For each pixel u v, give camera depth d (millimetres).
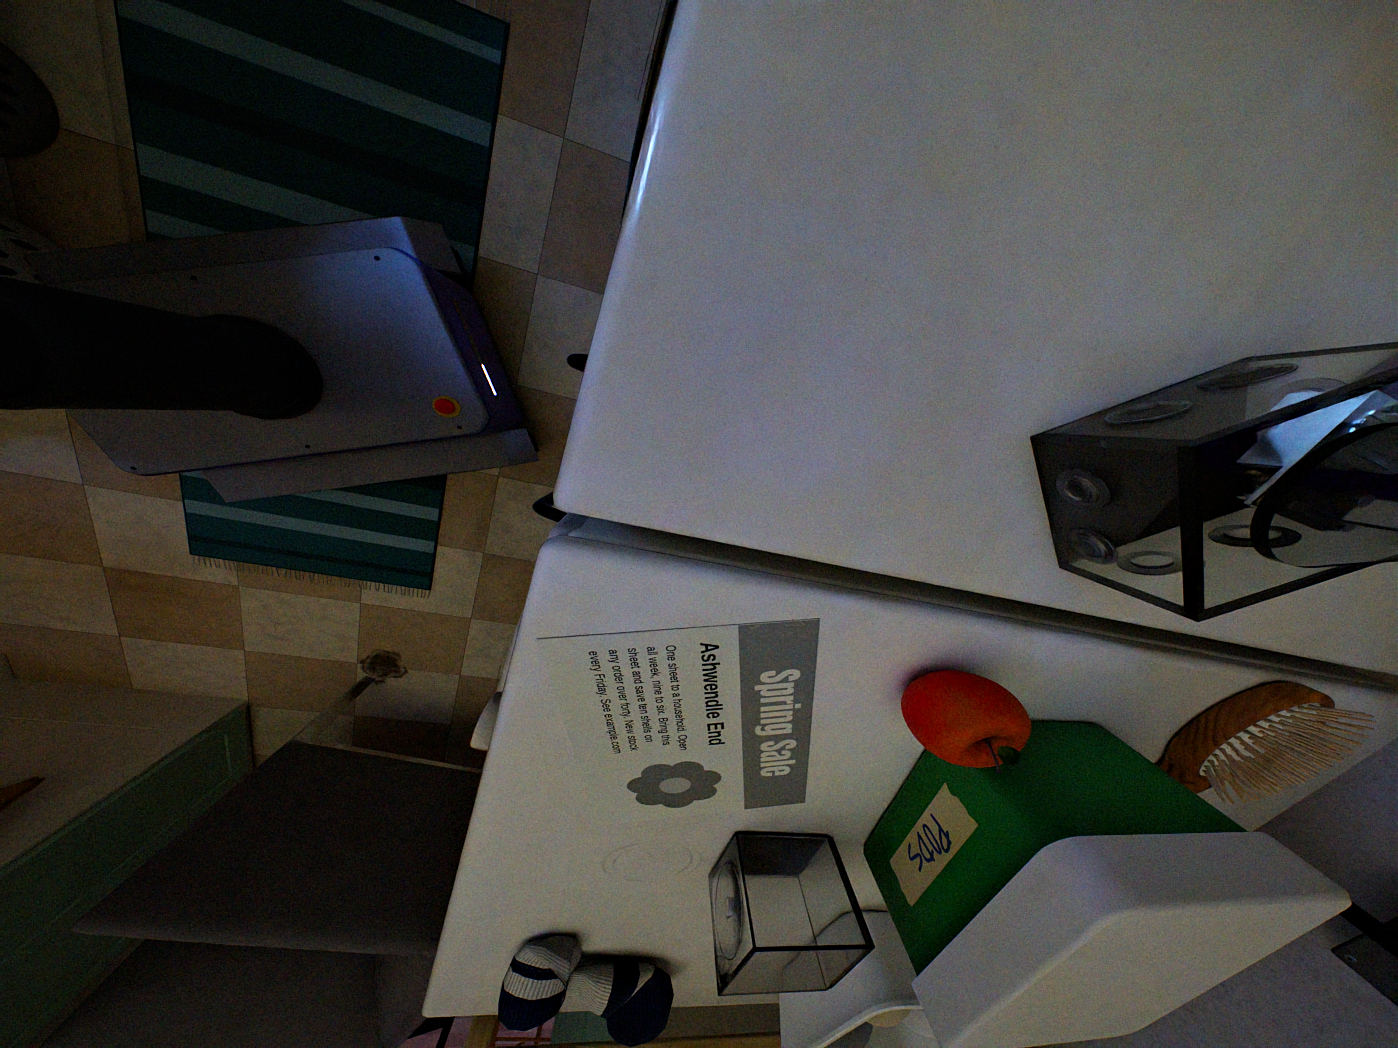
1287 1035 398
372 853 930
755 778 286
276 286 663
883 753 290
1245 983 429
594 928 362
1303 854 422
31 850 894
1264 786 283
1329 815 416
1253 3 133
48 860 919
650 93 265
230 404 633
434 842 999
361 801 1014
